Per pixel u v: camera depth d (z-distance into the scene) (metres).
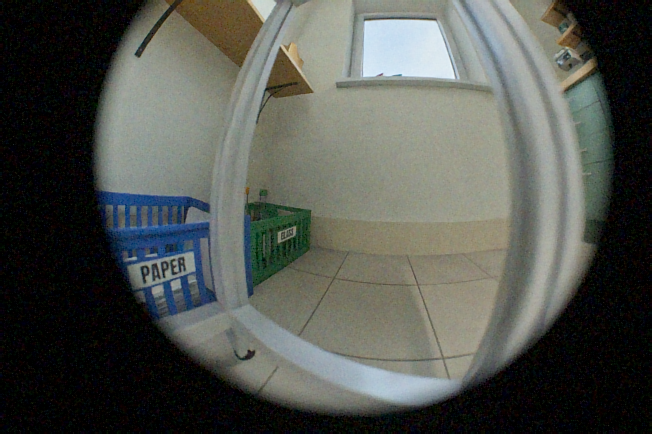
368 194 0.816
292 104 1.014
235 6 0.328
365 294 0.399
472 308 0.264
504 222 0.631
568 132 0.051
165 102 0.324
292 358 0.092
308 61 1.077
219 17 0.349
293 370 0.084
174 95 0.354
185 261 0.166
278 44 0.254
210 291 0.252
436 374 0.111
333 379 0.073
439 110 0.835
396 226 0.745
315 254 0.686
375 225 0.764
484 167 0.728
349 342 0.211
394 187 0.800
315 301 0.347
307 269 0.531
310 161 0.907
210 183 0.538
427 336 0.210
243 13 0.364
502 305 0.063
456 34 1.081
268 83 0.810
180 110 0.388
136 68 0.195
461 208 0.713
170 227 0.154
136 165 0.239
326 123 0.938
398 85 0.909
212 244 0.164
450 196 0.737
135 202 0.210
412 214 0.756
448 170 0.765
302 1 0.268
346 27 1.099
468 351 0.139
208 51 0.451
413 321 0.267
